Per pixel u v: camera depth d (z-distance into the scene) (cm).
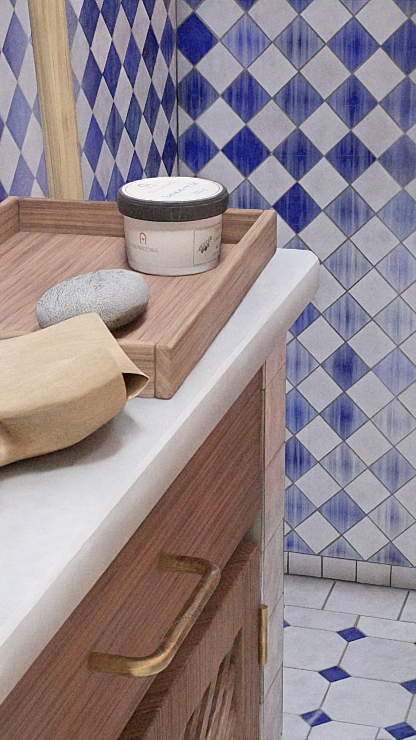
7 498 72.9
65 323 82.8
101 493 73.4
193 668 97.8
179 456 81.8
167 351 83.1
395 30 206.2
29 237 111.0
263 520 110.9
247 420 104.5
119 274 91.6
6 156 164.7
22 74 166.8
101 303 88.6
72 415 74.6
